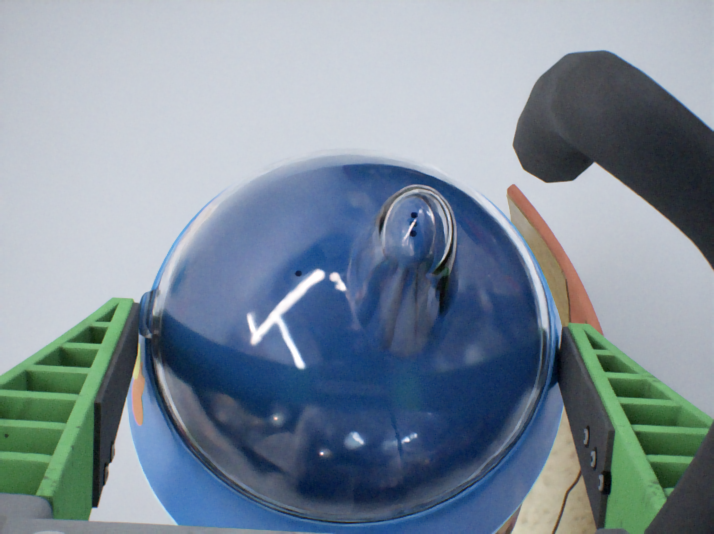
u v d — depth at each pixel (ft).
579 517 1.832
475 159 2.091
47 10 2.149
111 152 2.077
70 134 2.084
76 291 2.007
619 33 2.167
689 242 2.060
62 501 0.820
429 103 2.118
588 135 0.400
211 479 1.084
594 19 2.173
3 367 1.968
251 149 2.085
